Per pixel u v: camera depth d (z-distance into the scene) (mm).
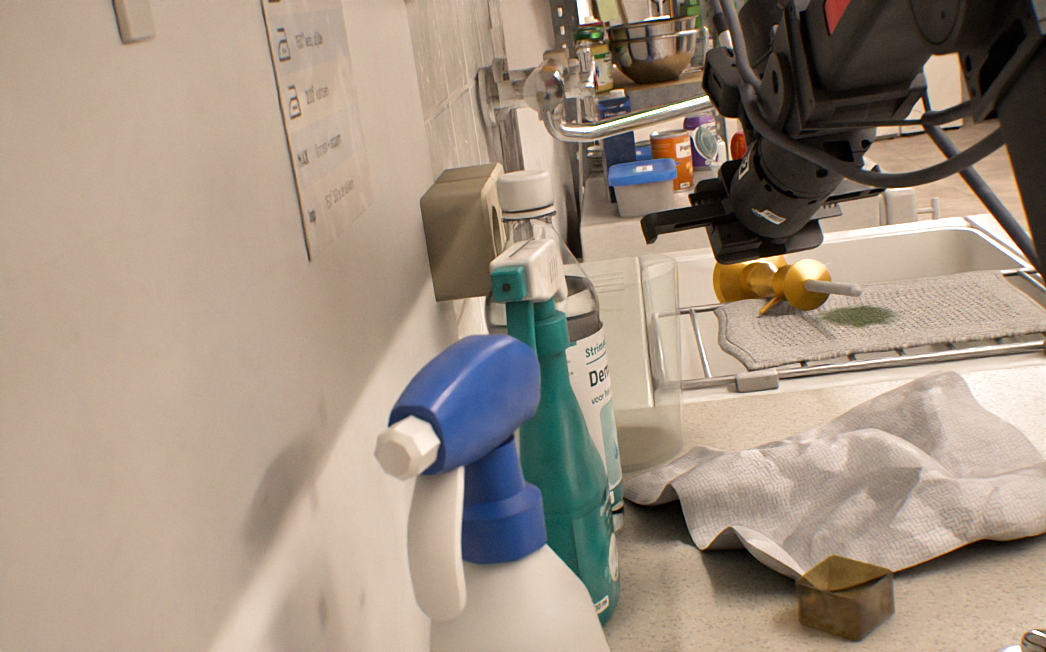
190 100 408
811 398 1036
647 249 2162
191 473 371
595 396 801
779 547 729
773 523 804
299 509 475
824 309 1236
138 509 331
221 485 395
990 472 841
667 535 824
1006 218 620
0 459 265
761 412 1021
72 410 301
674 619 717
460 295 835
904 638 663
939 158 7140
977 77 426
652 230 801
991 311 1154
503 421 429
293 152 520
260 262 462
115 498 318
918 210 2151
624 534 835
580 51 1216
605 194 2453
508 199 781
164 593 342
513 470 442
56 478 289
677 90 2647
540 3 2480
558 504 688
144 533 333
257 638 412
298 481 478
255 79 483
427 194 838
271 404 456
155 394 351
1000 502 728
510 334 659
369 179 665
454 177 899
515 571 442
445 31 1042
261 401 445
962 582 711
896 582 722
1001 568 720
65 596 287
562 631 441
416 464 388
